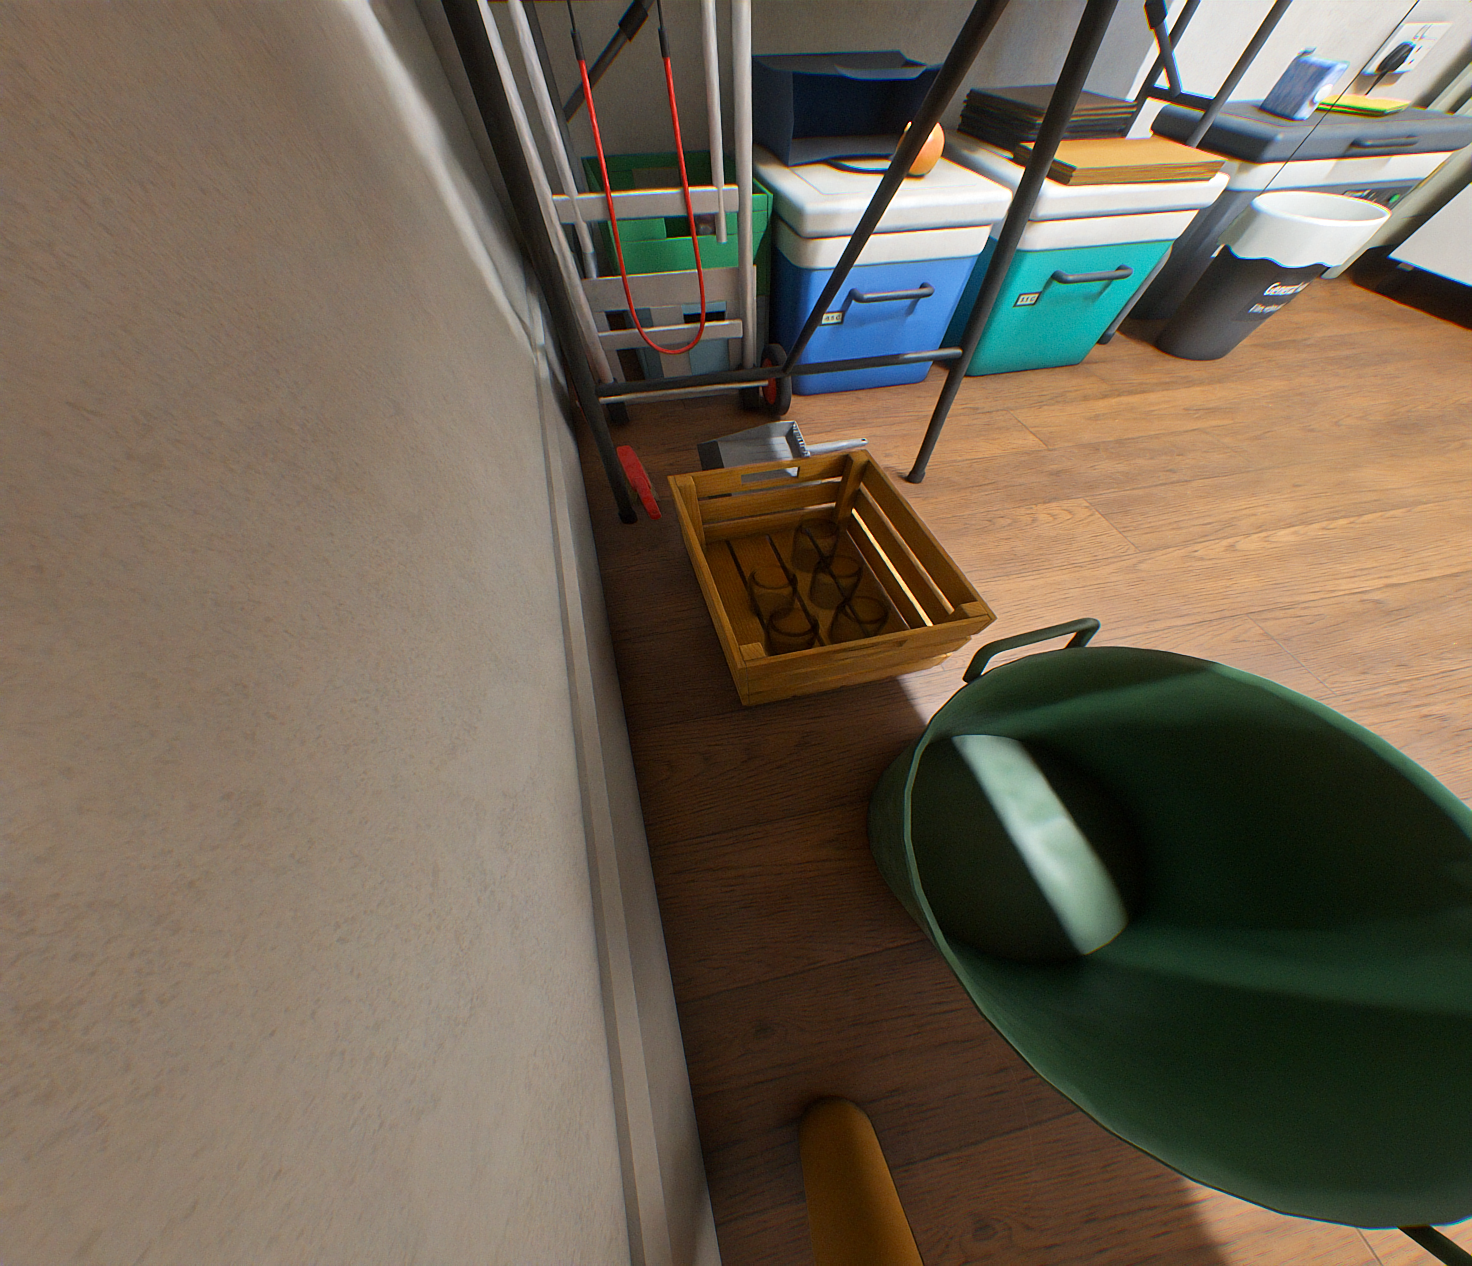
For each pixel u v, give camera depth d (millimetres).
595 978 361
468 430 449
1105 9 385
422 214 510
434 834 233
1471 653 724
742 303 877
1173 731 459
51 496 126
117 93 183
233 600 167
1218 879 451
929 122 278
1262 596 786
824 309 484
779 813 591
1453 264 1293
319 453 235
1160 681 415
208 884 134
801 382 1093
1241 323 1123
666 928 522
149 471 153
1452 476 963
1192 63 1129
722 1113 440
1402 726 656
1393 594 789
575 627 572
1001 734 605
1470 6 1135
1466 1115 249
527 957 280
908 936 518
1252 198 1081
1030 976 440
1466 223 1255
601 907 398
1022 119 908
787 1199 410
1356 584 801
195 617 153
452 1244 175
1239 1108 278
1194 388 1151
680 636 741
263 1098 132
